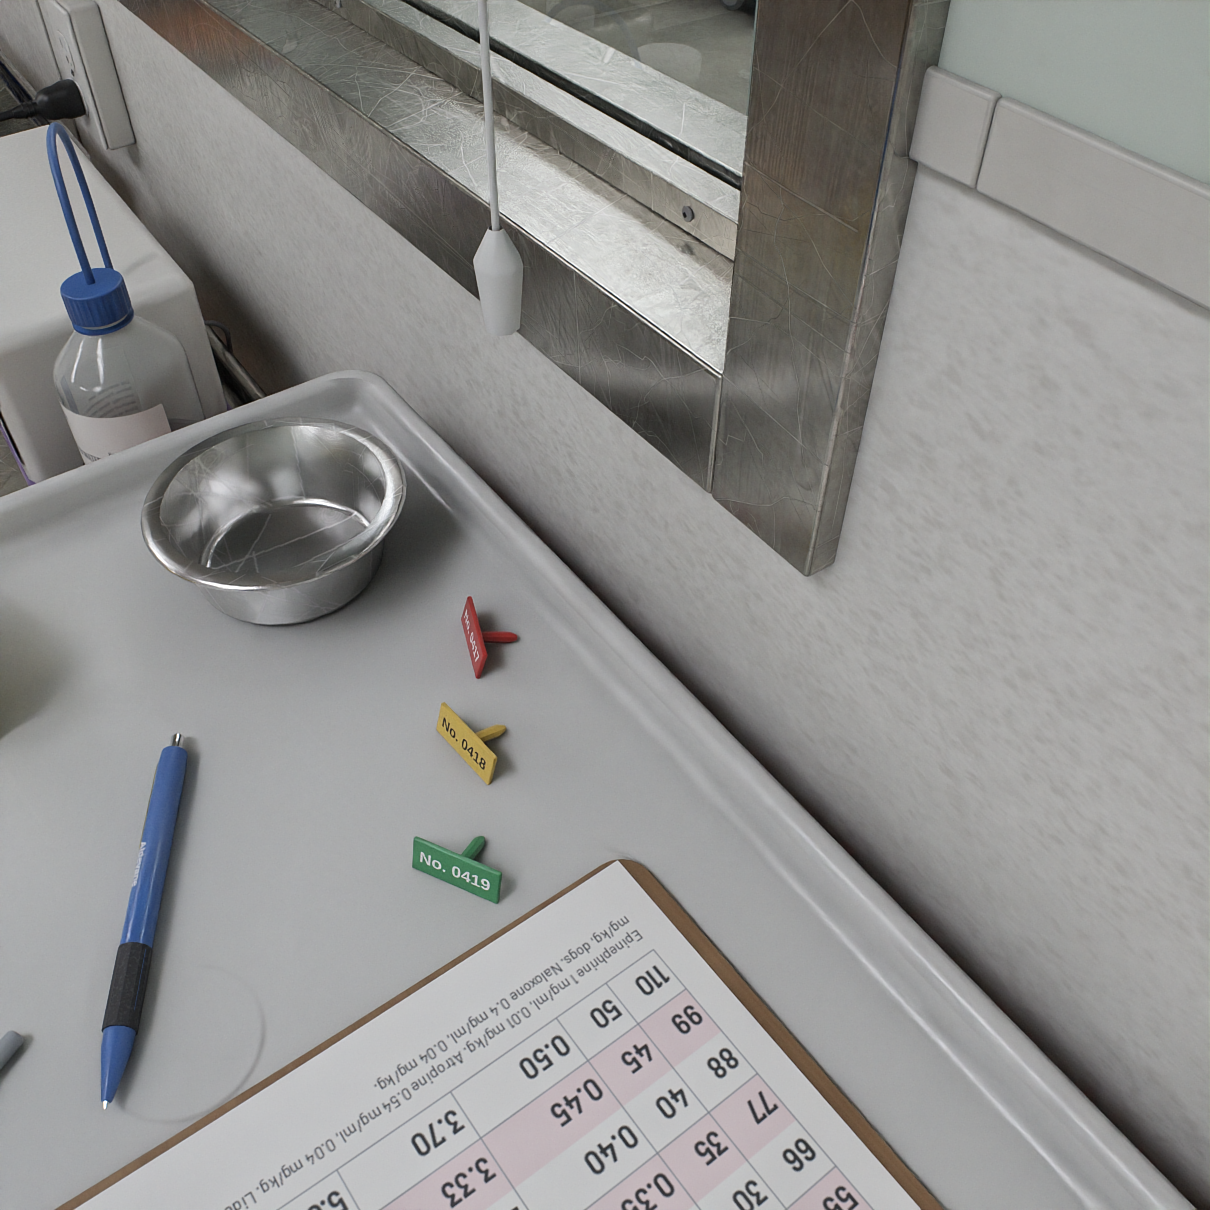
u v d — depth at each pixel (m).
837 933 0.366
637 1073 0.330
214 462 0.486
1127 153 0.213
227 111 0.686
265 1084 0.328
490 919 0.370
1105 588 0.269
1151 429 0.239
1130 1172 0.295
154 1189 0.305
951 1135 0.321
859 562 0.347
